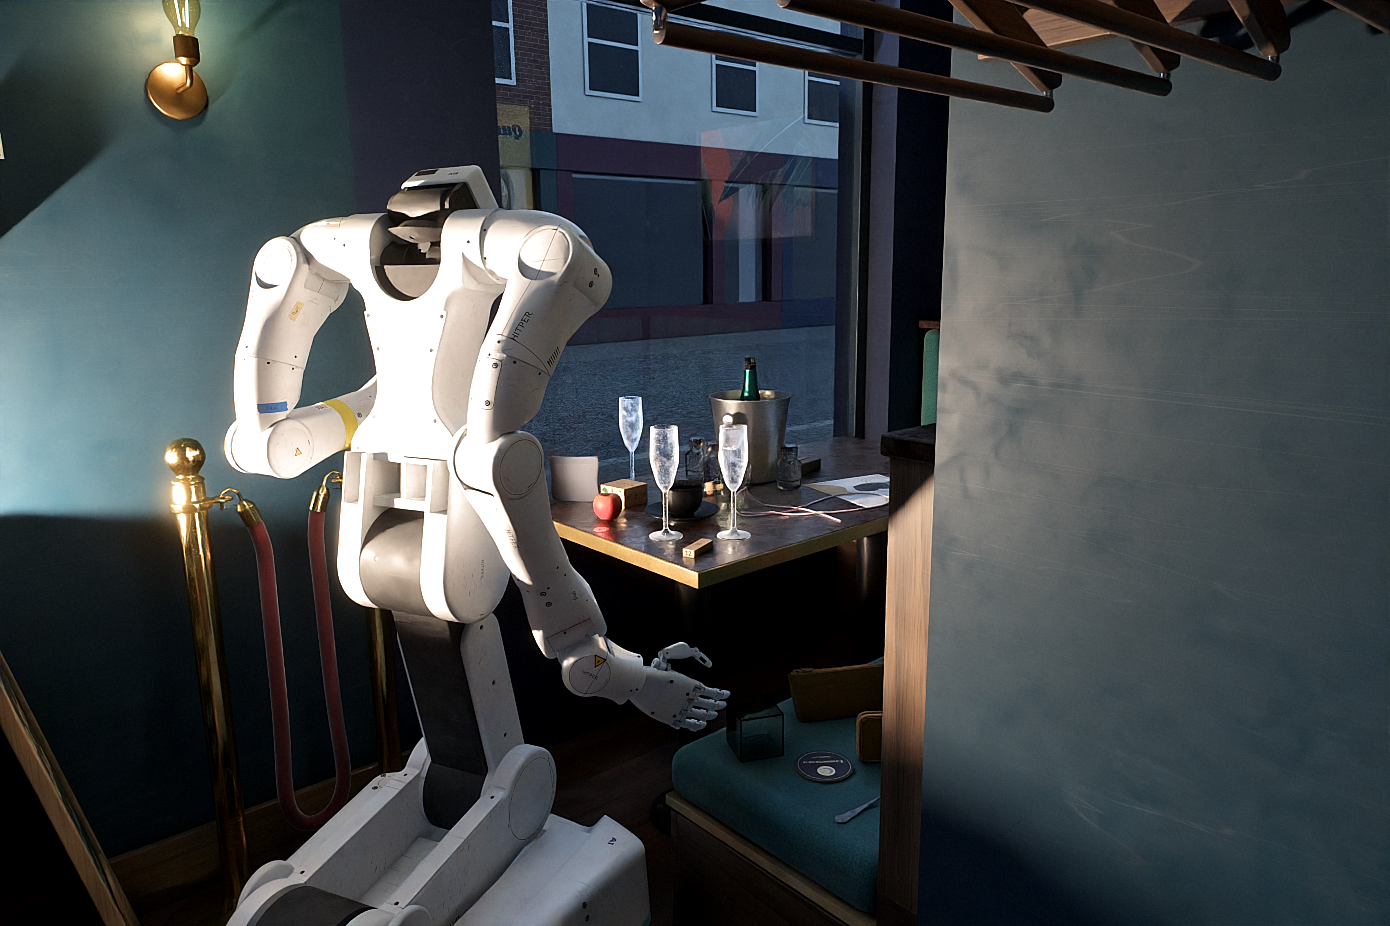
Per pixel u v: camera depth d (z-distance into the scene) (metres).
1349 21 0.647
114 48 1.658
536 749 1.490
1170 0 0.713
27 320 1.631
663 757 2.456
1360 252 0.661
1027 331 0.860
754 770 1.515
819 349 3.201
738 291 2.913
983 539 0.927
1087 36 0.764
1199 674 0.787
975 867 0.993
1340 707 0.711
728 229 2.849
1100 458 0.825
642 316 2.680
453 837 1.335
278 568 1.976
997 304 0.879
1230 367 0.735
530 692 2.450
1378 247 0.653
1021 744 0.928
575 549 2.479
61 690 1.746
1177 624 0.795
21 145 1.591
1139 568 0.813
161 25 1.699
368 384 1.571
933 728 1.009
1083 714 0.873
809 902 1.366
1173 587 0.793
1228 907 0.797
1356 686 0.701
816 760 1.535
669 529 1.896
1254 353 0.721
